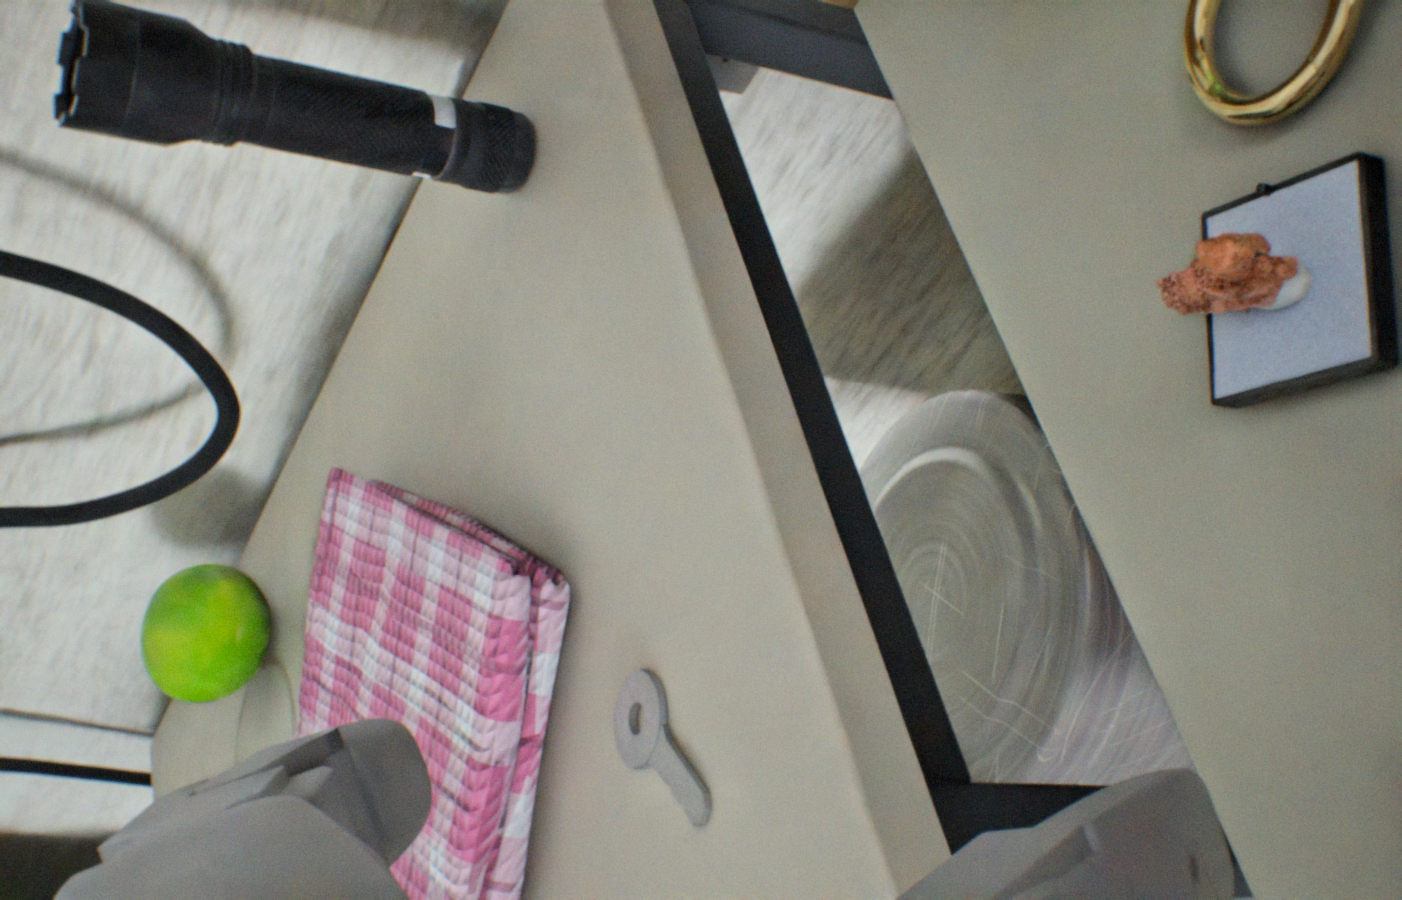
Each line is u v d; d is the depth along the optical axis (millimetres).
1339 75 273
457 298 576
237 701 740
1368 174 260
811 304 739
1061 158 327
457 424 565
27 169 589
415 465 593
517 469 521
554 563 493
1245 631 277
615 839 446
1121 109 314
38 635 790
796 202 689
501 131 527
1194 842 215
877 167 684
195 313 658
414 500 562
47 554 747
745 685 401
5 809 898
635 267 470
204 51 482
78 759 877
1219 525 284
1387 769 252
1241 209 279
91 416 688
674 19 532
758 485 406
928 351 783
